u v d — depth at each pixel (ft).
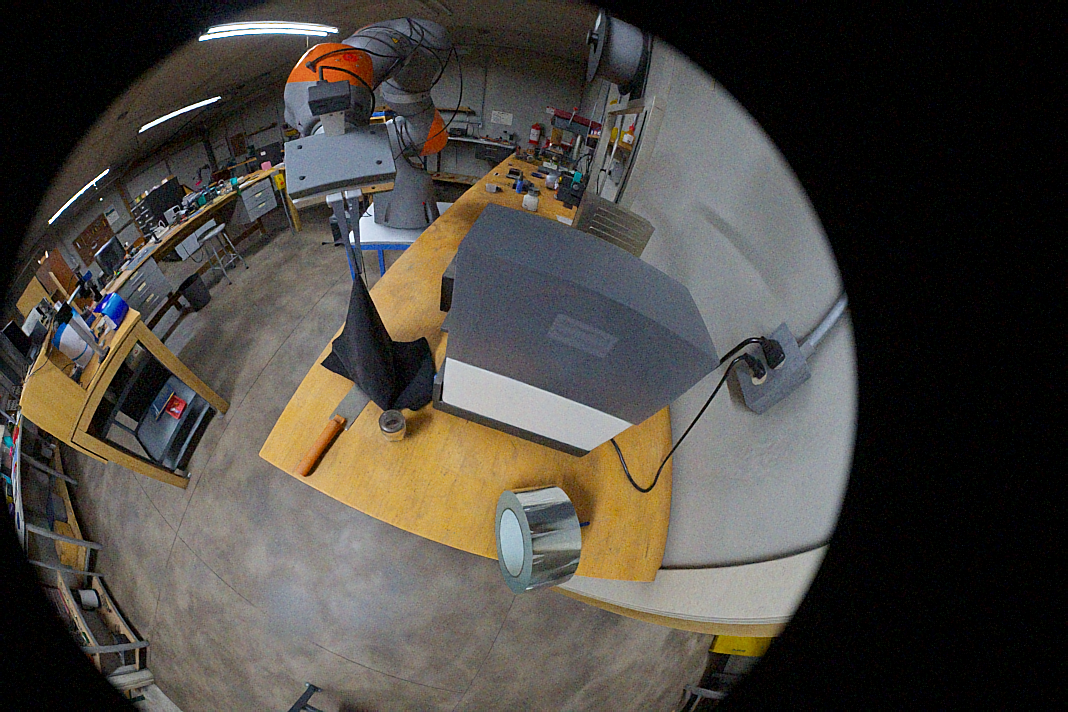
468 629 2.727
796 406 0.265
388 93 1.190
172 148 6.583
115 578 1.917
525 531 0.669
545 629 2.620
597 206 0.818
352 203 0.792
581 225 0.941
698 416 0.755
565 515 0.662
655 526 0.912
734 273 0.663
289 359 5.016
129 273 2.952
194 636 1.981
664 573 0.722
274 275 6.593
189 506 3.368
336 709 1.749
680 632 1.862
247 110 7.225
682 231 1.157
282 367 4.918
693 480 0.858
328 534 3.442
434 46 0.627
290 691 1.830
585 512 0.995
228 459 3.918
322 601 2.886
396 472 1.104
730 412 0.705
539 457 1.136
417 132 1.736
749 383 0.521
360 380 1.188
